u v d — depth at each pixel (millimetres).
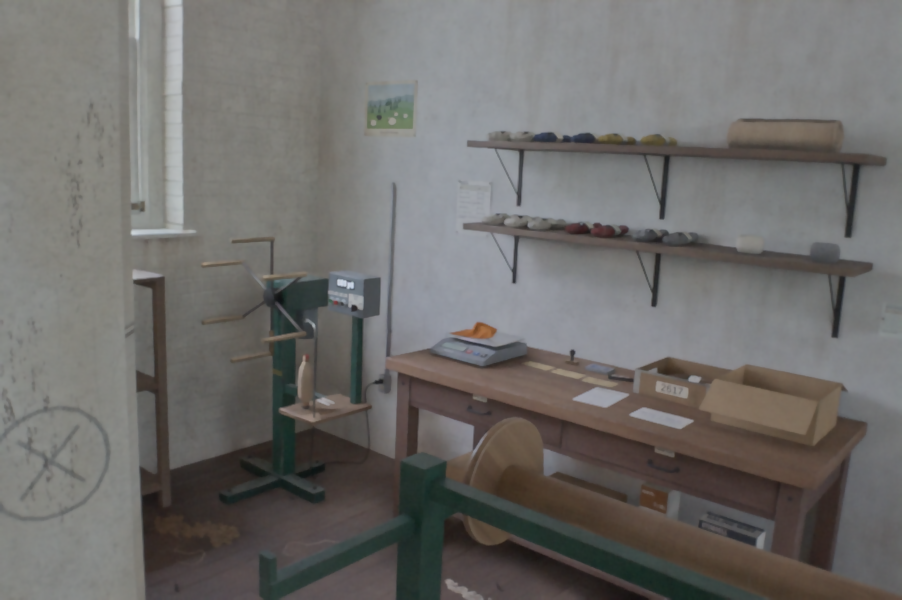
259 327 4503
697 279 3192
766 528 3107
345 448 4623
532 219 3564
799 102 2853
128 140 891
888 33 2630
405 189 4213
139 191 4027
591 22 3378
